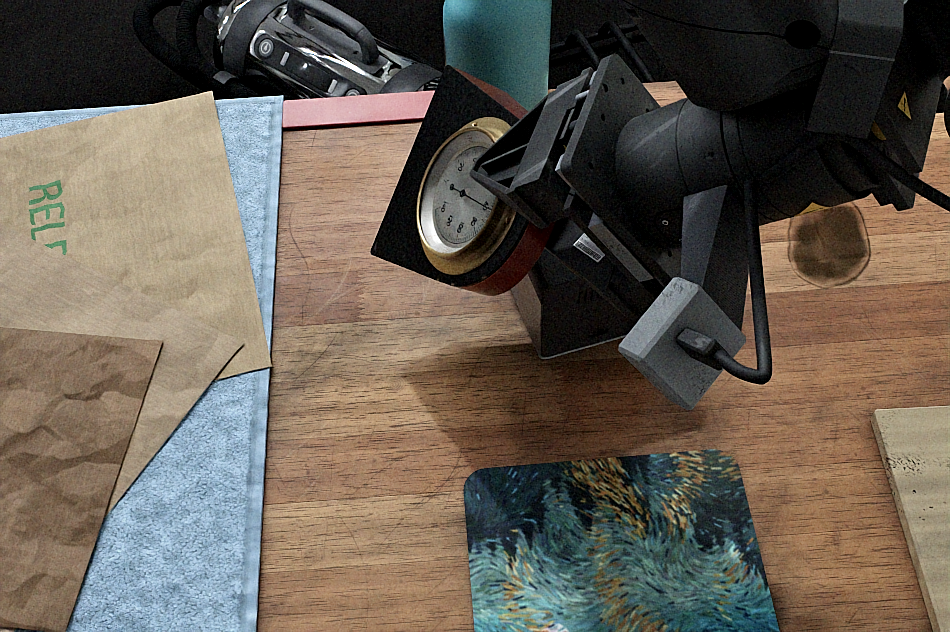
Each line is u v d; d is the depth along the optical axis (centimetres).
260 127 77.6
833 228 71.2
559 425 63.3
